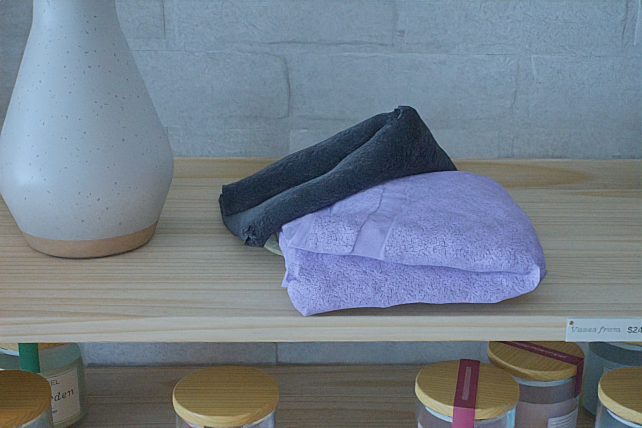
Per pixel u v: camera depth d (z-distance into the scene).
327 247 0.570
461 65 0.841
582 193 0.856
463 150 0.866
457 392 0.675
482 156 0.868
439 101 0.850
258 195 0.685
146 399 0.847
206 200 0.814
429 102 0.850
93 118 0.630
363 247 0.566
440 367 0.714
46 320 0.568
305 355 0.927
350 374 0.901
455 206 0.608
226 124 0.850
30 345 0.747
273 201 0.647
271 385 0.679
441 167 0.707
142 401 0.843
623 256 0.691
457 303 0.599
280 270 0.651
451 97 0.849
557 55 0.843
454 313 0.584
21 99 0.638
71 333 0.571
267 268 0.655
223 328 0.575
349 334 0.580
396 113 0.665
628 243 0.720
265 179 0.682
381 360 0.933
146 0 0.810
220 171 0.852
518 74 0.847
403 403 0.848
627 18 0.835
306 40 0.827
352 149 0.676
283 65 0.834
